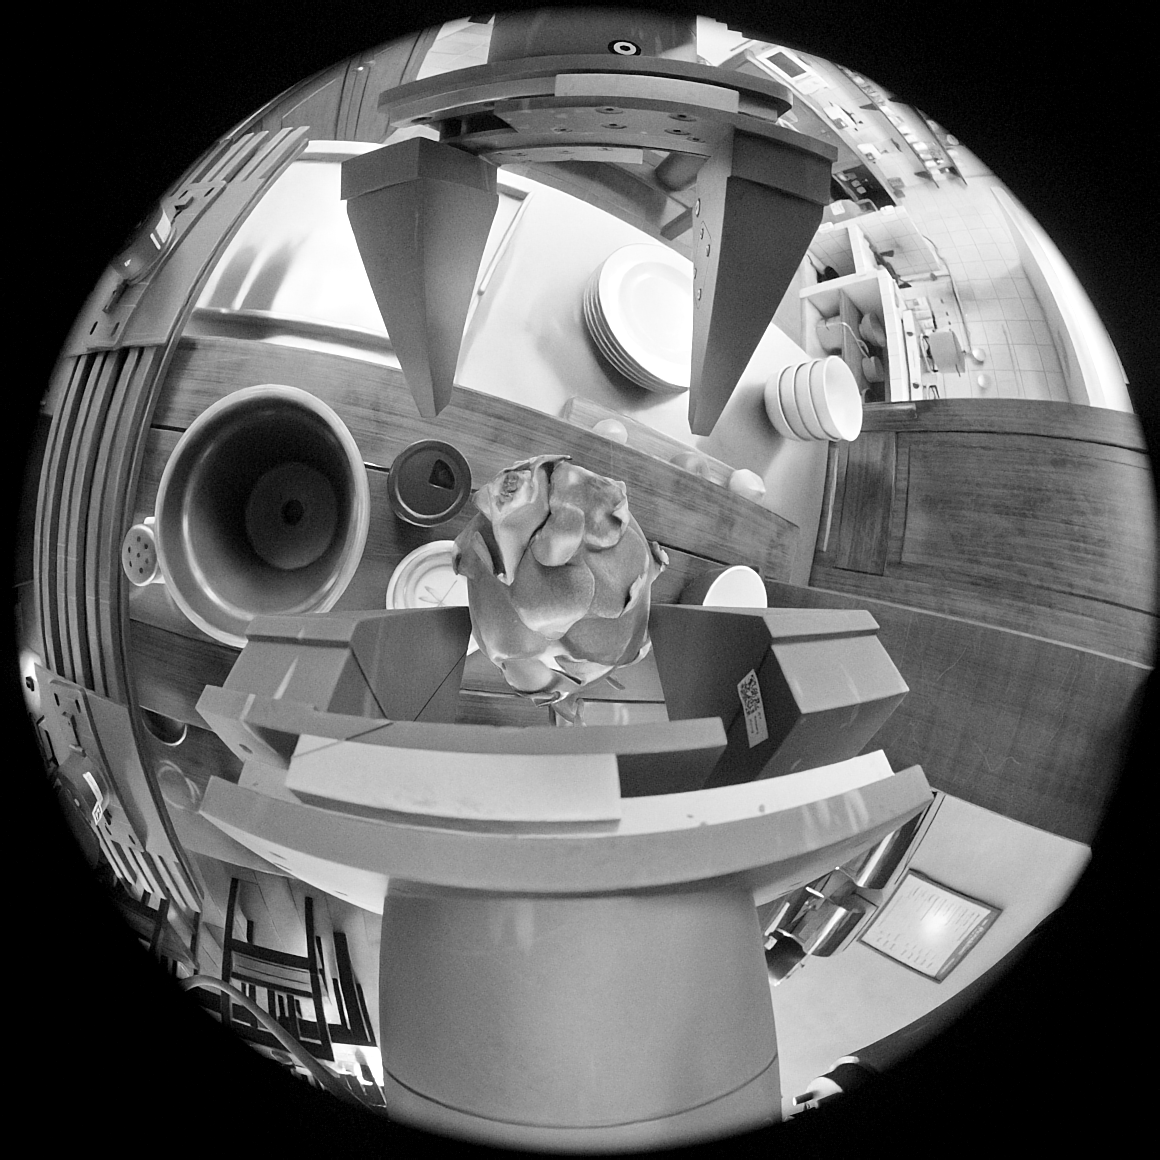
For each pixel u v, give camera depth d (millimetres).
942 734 271
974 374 1367
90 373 100
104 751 134
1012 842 794
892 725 325
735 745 75
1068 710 144
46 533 88
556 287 473
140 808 153
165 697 213
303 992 574
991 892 745
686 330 517
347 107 336
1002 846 841
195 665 232
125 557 132
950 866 1074
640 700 459
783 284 74
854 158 1199
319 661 56
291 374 246
